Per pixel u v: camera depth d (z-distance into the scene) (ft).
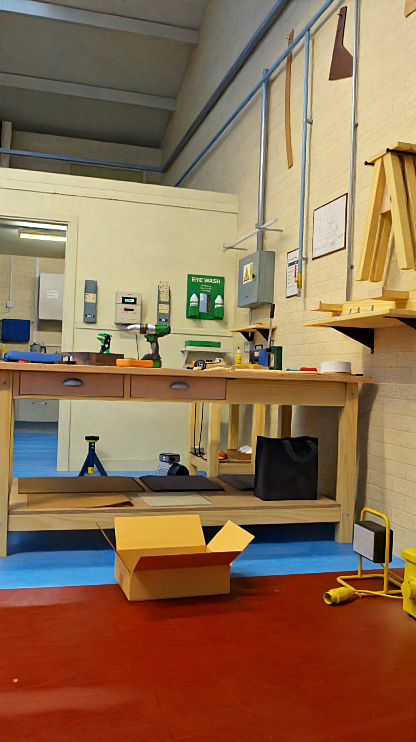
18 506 9.464
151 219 17.604
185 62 25.161
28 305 28.067
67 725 4.822
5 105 26.997
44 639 6.368
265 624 6.993
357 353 11.344
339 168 12.267
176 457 15.668
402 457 9.861
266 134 16.022
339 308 10.441
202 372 9.723
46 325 28.284
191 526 8.942
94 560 9.122
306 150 13.797
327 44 12.956
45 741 4.595
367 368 10.989
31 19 22.758
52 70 25.213
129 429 17.459
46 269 28.272
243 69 18.264
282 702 5.302
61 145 28.423
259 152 16.696
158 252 17.662
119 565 8.084
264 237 16.105
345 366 10.715
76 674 5.657
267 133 16.169
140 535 8.634
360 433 11.133
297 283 13.477
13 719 4.868
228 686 5.550
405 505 9.728
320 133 13.143
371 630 6.916
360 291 11.321
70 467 16.994
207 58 22.250
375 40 11.088
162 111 27.877
